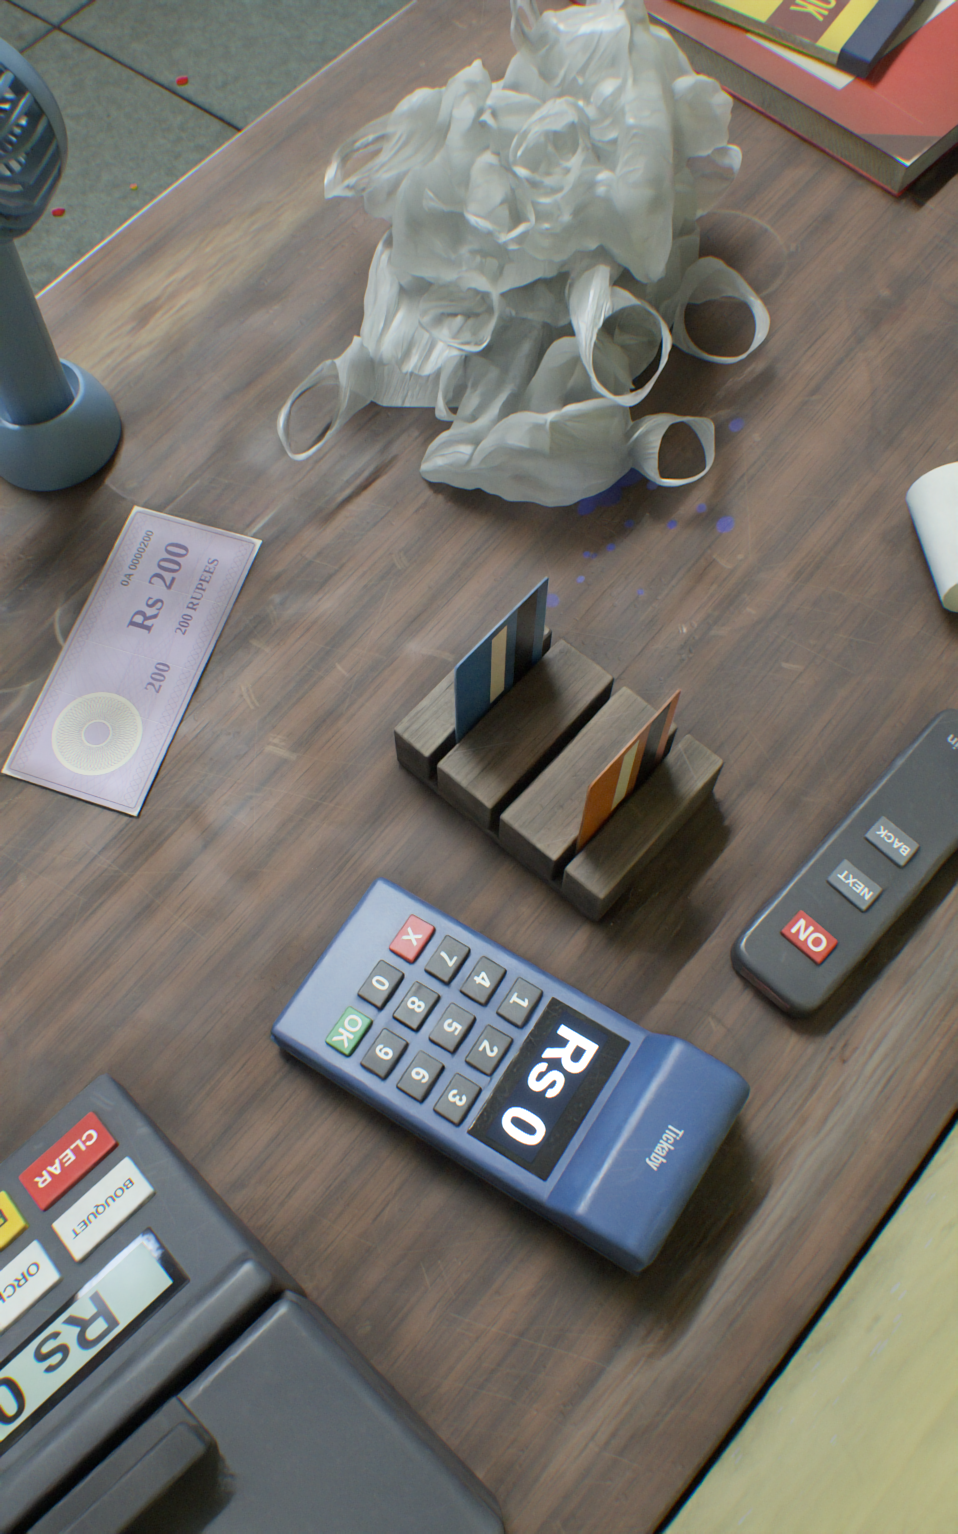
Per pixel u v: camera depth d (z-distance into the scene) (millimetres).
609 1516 486
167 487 663
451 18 796
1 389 623
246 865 587
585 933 574
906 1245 476
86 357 696
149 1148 490
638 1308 515
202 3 1916
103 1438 402
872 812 575
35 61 1874
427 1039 529
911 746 587
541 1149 507
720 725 610
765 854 586
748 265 715
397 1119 526
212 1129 544
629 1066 517
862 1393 388
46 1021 562
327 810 597
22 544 652
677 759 569
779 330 697
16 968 571
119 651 627
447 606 635
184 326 703
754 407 678
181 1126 545
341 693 618
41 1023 561
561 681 583
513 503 657
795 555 644
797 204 732
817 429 672
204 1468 394
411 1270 522
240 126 1810
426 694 618
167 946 574
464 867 586
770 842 588
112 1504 372
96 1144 496
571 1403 502
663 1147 490
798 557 643
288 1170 538
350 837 592
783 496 657
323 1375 404
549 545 647
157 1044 558
